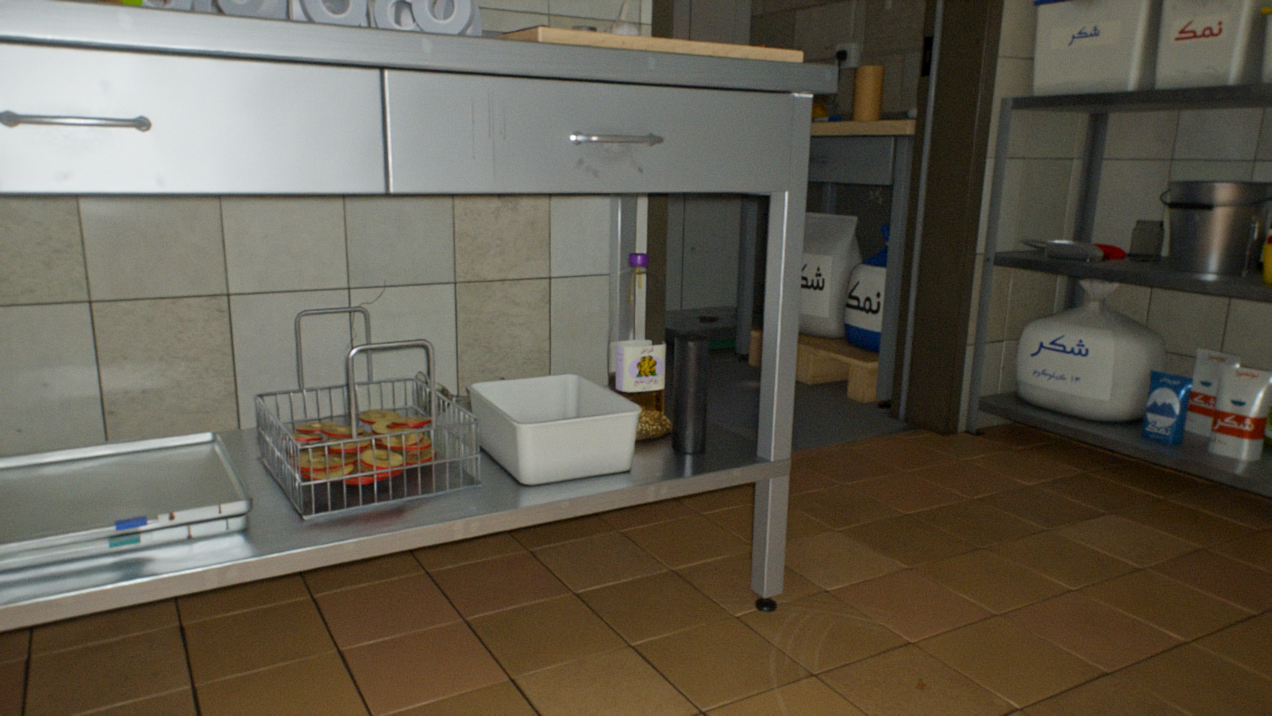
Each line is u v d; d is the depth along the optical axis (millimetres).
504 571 1701
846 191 3498
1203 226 2113
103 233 1482
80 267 1477
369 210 1677
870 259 3051
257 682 1343
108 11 915
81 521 1156
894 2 3212
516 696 1316
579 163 1207
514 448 1367
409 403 1791
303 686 1334
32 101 910
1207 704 1340
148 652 1418
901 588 1667
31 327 1462
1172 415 2199
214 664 1388
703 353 1494
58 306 1474
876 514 2007
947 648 1469
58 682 1339
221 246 1570
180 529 1153
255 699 1302
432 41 1072
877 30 3291
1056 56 2324
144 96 954
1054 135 2547
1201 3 2032
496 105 1137
